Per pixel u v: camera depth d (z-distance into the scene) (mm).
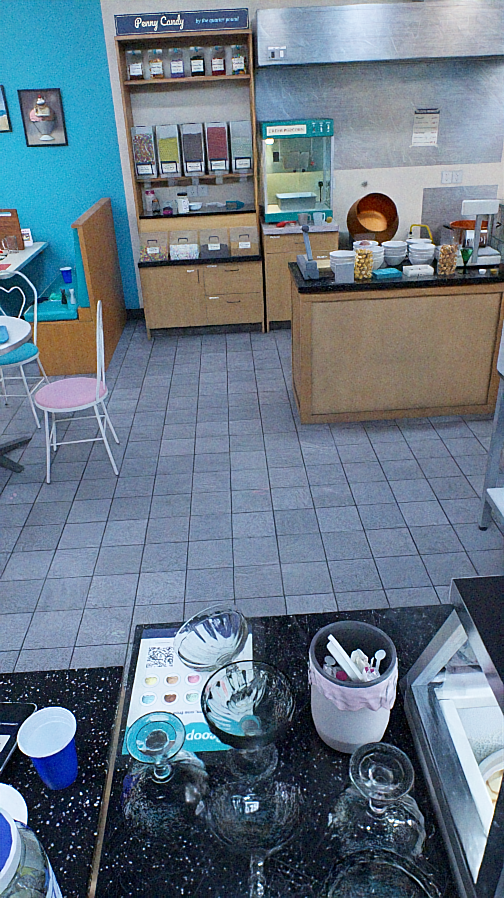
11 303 5856
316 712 1064
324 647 1096
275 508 3157
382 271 3612
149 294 5244
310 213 5143
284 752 1085
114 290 5392
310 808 997
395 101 5190
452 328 3695
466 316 3663
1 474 3572
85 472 3548
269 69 5041
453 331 3704
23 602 2642
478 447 3590
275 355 4988
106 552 2911
